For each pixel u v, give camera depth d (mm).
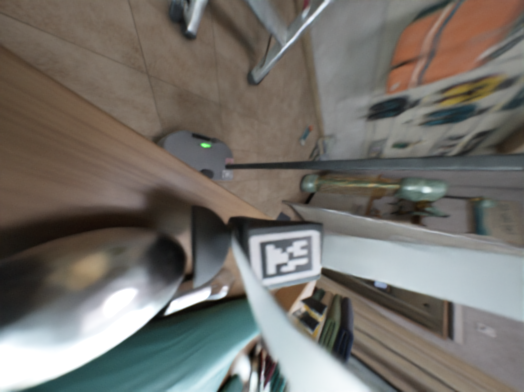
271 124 1127
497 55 704
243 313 108
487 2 594
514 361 948
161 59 541
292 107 1280
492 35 659
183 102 634
